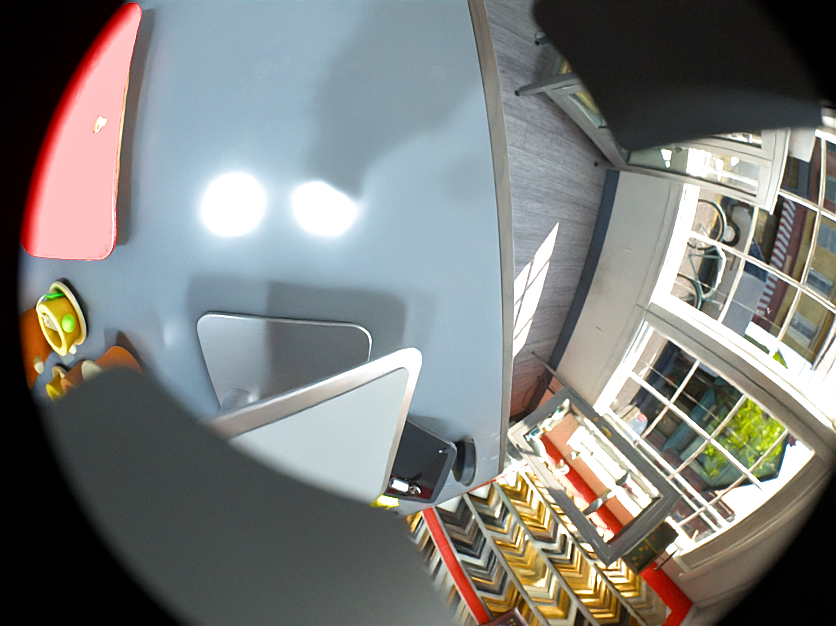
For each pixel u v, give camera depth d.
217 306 0.134
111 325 0.081
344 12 0.087
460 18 0.114
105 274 0.070
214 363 0.141
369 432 0.138
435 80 0.134
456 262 0.204
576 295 1.756
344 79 0.113
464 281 0.215
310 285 0.162
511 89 0.930
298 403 0.085
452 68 0.133
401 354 0.133
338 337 0.182
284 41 0.083
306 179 0.132
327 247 0.157
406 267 0.188
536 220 1.316
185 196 0.096
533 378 2.053
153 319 0.107
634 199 1.243
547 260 1.484
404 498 0.281
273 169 0.120
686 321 0.967
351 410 0.115
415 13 0.103
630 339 1.309
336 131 0.127
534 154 1.132
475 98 0.150
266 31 0.073
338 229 0.155
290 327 0.162
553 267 1.536
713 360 0.790
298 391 0.084
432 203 0.174
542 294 1.599
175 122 0.072
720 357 0.761
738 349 0.689
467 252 0.204
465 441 0.333
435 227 0.183
